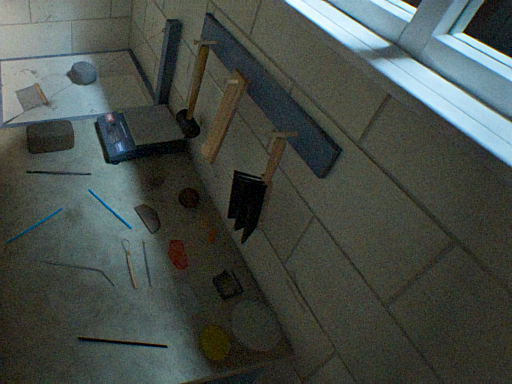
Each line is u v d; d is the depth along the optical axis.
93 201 1.278
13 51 1.967
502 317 0.507
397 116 0.619
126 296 1.041
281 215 0.945
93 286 1.059
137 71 1.880
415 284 0.622
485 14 2.952
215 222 1.232
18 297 1.029
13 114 1.601
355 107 0.696
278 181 0.941
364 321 0.732
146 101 1.699
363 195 0.701
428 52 0.609
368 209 0.694
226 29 1.096
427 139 0.576
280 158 0.861
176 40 1.419
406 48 0.643
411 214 0.615
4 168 1.373
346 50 0.658
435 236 0.581
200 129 1.345
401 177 0.624
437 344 0.597
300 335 0.927
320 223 0.818
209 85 1.236
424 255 0.601
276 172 0.945
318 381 0.882
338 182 0.755
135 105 1.675
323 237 0.813
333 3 0.780
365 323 0.730
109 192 1.308
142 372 0.907
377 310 0.700
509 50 2.911
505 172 0.456
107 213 1.243
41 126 1.427
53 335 0.961
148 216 1.233
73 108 1.645
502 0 2.897
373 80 0.614
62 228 1.195
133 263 1.115
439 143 0.560
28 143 1.399
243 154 1.084
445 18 0.585
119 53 2.003
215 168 1.259
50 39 1.969
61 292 1.043
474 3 0.578
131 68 1.898
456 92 0.558
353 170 0.716
